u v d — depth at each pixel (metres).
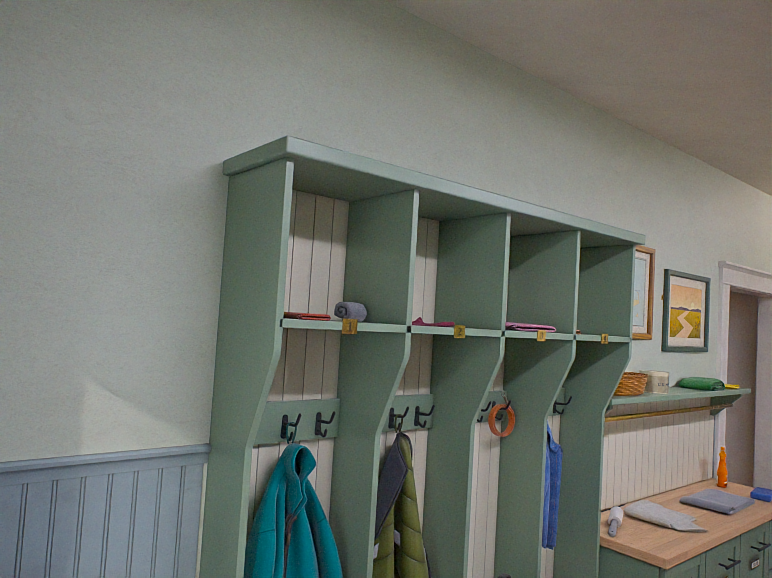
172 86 1.452
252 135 1.589
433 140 2.021
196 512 1.486
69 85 1.307
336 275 1.749
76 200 1.315
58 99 1.293
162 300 1.436
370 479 1.599
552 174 2.461
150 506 1.413
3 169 1.228
